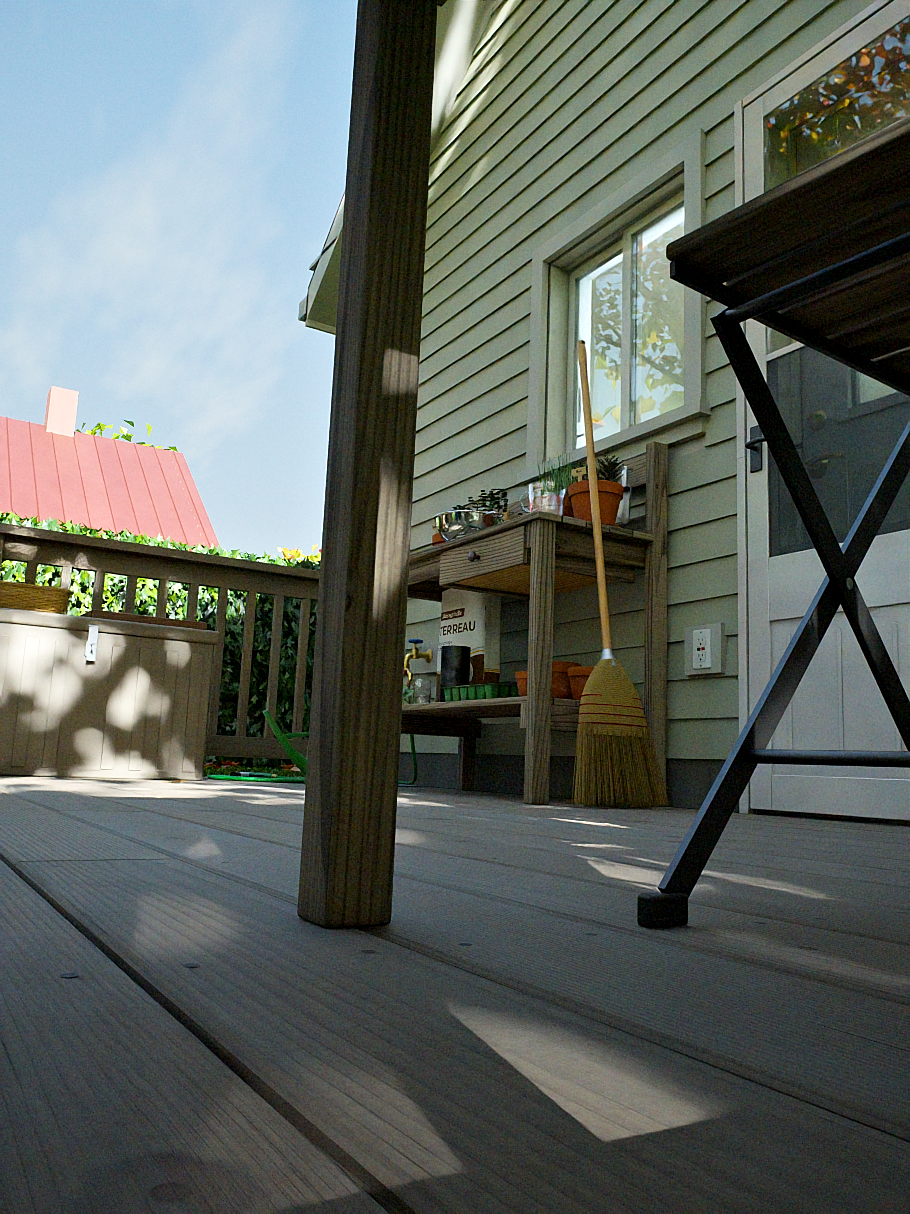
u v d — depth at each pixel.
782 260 0.656
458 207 4.387
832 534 0.749
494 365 3.943
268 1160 0.229
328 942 0.505
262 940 0.503
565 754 3.214
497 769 3.563
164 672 3.417
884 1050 0.345
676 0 3.204
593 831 1.508
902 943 0.584
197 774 3.437
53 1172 0.218
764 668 2.479
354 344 0.608
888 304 0.705
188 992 0.387
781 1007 0.403
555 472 3.139
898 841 1.579
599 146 3.478
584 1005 0.394
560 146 3.707
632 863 1.008
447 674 3.175
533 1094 0.283
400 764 4.215
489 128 4.231
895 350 0.780
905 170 0.550
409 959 0.470
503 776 3.524
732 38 2.942
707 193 2.952
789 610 2.433
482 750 3.654
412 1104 0.271
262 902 0.634
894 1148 0.253
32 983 0.391
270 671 4.251
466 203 4.321
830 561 0.744
